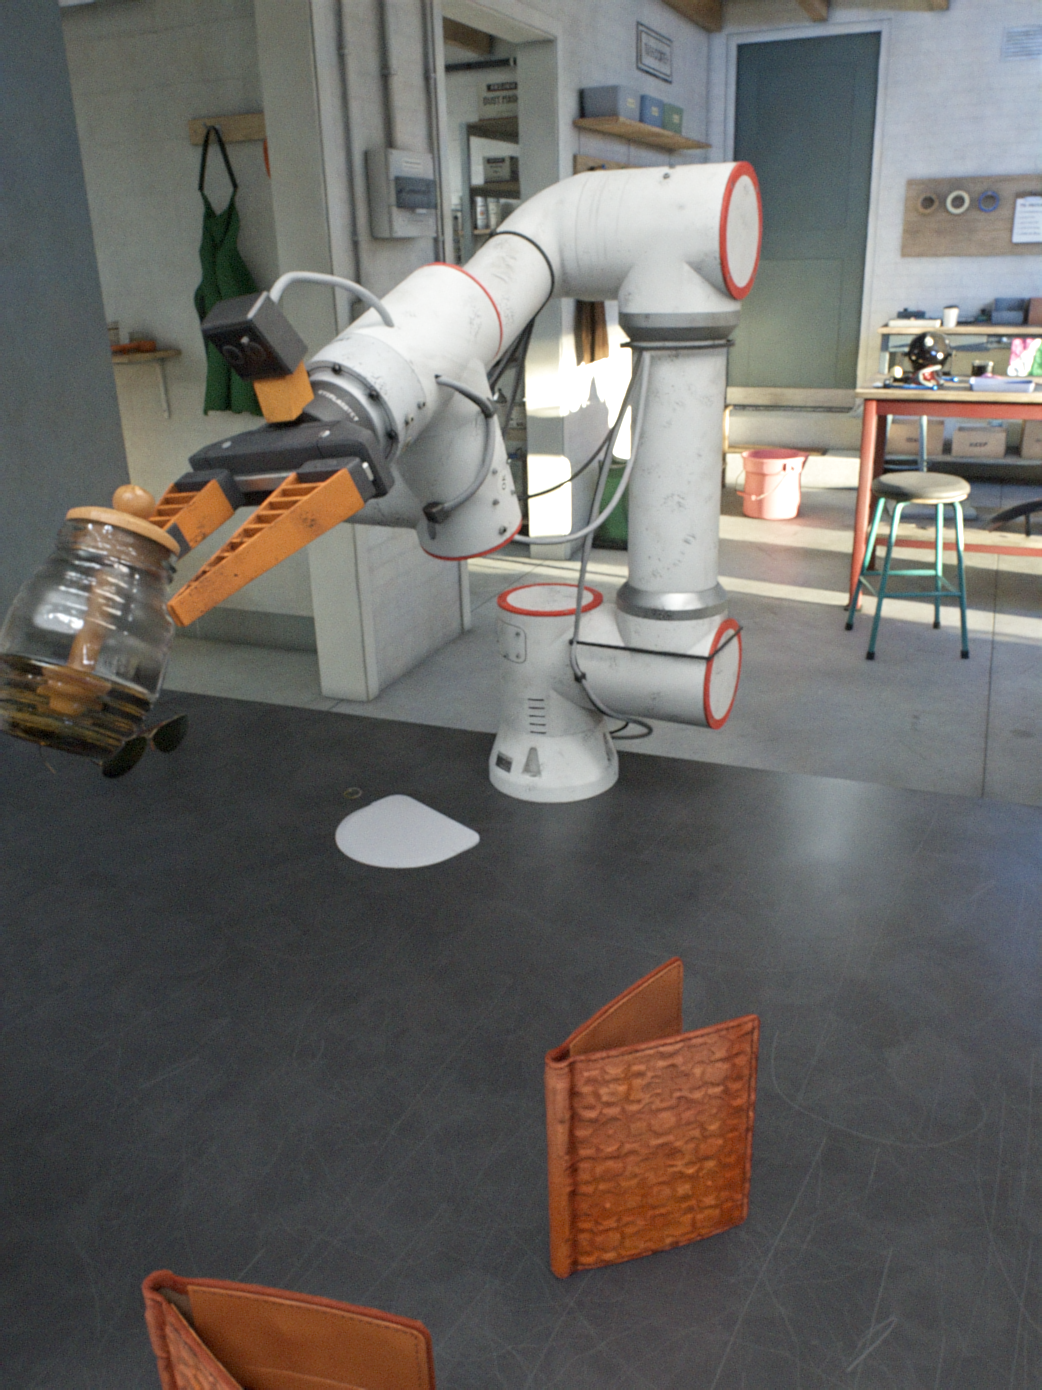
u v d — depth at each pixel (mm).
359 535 3274
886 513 4289
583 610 1174
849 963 935
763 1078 809
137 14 3317
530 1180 726
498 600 1214
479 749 1363
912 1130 756
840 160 6150
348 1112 790
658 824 1172
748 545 5085
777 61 6101
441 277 731
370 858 1119
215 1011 901
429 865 1108
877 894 1032
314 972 947
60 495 1988
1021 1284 640
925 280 6154
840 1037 848
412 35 3245
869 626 3966
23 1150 763
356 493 599
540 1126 771
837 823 1161
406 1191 721
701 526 1084
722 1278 652
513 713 1226
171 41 3305
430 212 3315
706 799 1221
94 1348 620
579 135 4533
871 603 4217
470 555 808
